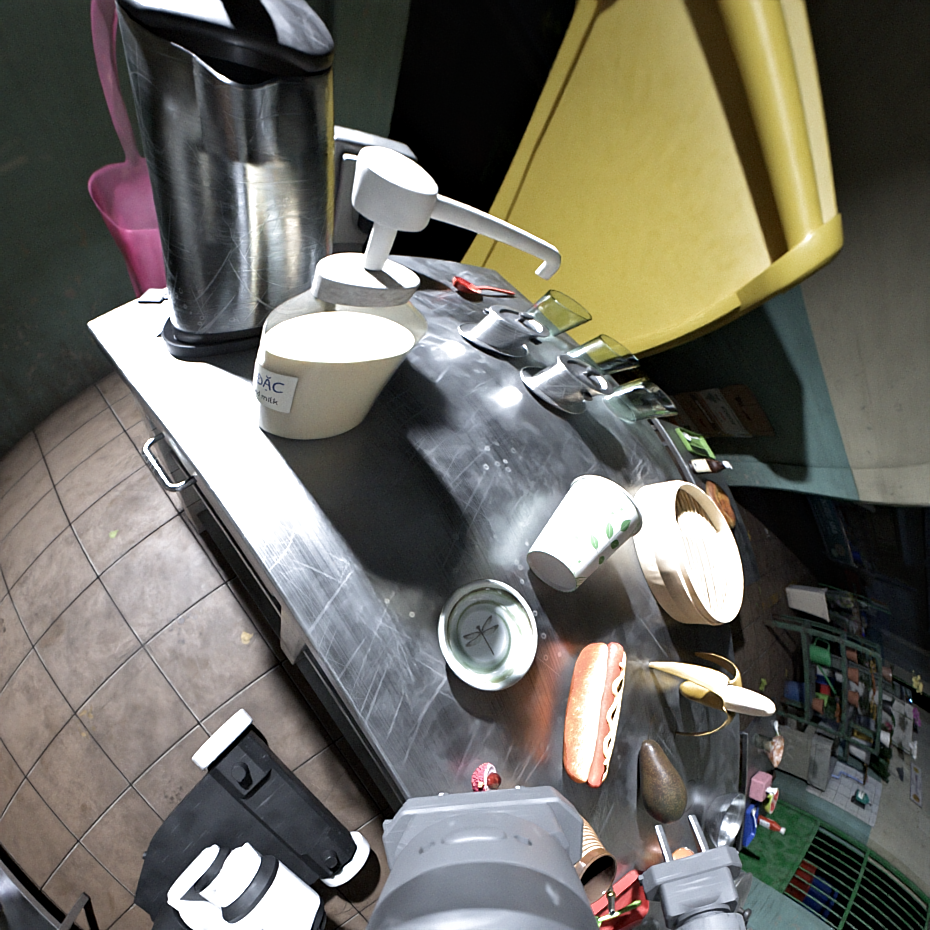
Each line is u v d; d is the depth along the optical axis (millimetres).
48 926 764
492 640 281
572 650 319
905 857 947
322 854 1018
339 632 247
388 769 329
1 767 674
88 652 693
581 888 117
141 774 917
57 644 630
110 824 930
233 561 668
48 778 780
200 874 792
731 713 326
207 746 798
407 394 147
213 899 821
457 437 185
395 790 721
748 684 1777
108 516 501
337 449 170
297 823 979
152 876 899
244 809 928
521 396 160
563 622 302
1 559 313
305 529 200
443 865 110
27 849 817
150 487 513
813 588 1297
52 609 566
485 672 291
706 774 499
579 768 339
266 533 192
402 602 251
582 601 298
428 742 313
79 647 672
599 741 324
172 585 718
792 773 2161
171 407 79
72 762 802
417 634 267
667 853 361
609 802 430
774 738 1183
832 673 1876
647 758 391
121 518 530
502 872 100
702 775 495
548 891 95
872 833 1342
